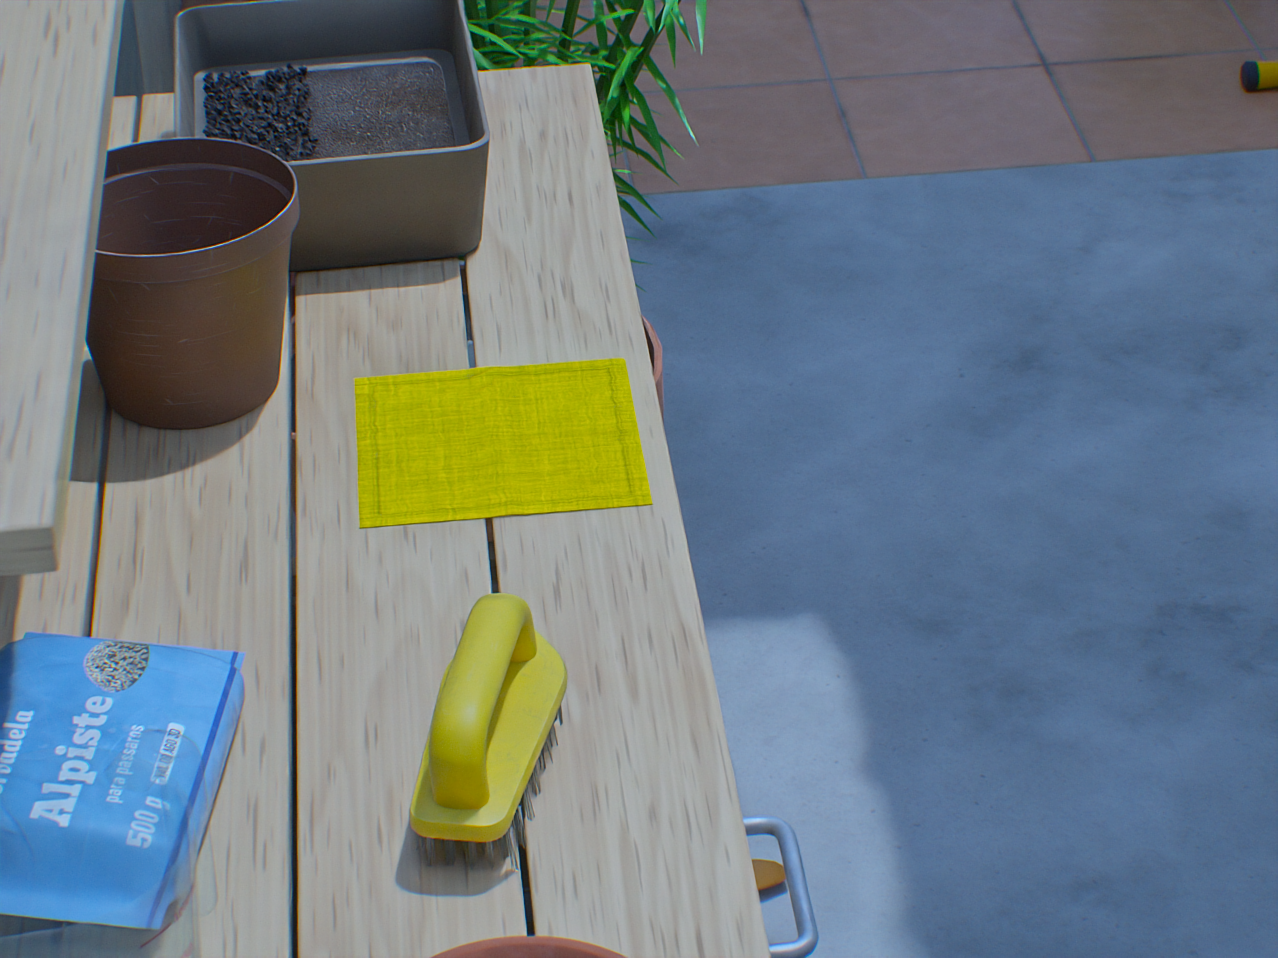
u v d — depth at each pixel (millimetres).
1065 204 3758
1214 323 3495
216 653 1543
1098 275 3601
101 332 1730
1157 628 2988
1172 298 3548
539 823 1446
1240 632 2978
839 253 3669
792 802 2776
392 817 1453
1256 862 2682
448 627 1586
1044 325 3504
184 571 1638
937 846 2716
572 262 1922
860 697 2908
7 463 1023
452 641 1575
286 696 1539
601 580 1618
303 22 2089
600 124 2090
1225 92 4015
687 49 4185
